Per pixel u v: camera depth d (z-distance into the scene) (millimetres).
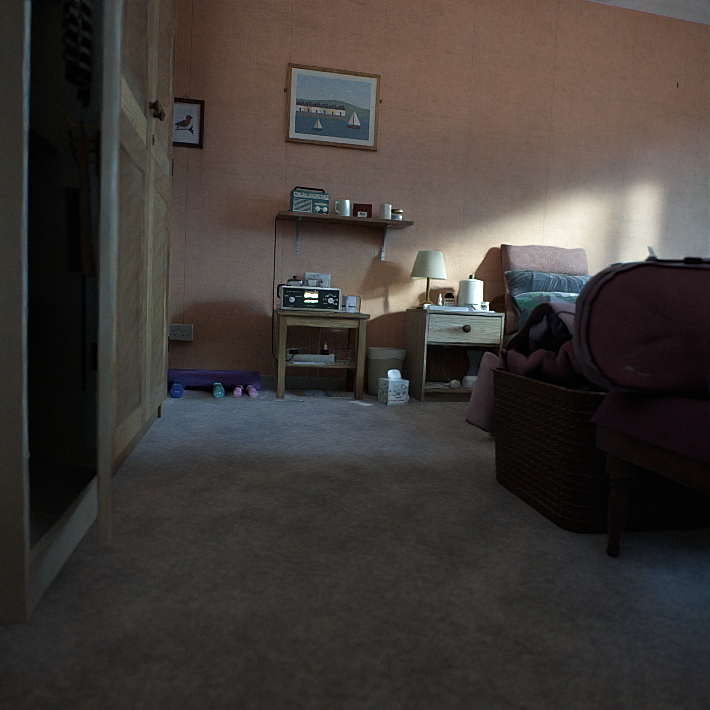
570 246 3484
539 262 3282
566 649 818
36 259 1205
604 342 1020
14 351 775
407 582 1003
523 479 1453
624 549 1186
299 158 3117
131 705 660
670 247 3622
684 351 981
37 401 1234
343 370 3285
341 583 988
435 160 3266
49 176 1193
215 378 2960
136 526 1185
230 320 3133
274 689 704
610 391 1140
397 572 1039
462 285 3209
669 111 3525
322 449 1900
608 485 1242
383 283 3279
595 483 1237
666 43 3475
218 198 3056
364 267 3248
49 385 1235
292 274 3173
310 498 1415
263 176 3089
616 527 1134
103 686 690
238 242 3099
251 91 3032
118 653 757
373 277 3264
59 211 1204
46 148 1131
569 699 708
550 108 3369
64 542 998
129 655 755
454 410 2766
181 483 1478
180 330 3053
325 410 2603
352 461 1772
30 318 1214
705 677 761
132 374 1556
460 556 1120
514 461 1502
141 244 1653
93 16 1178
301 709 671
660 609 942
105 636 794
